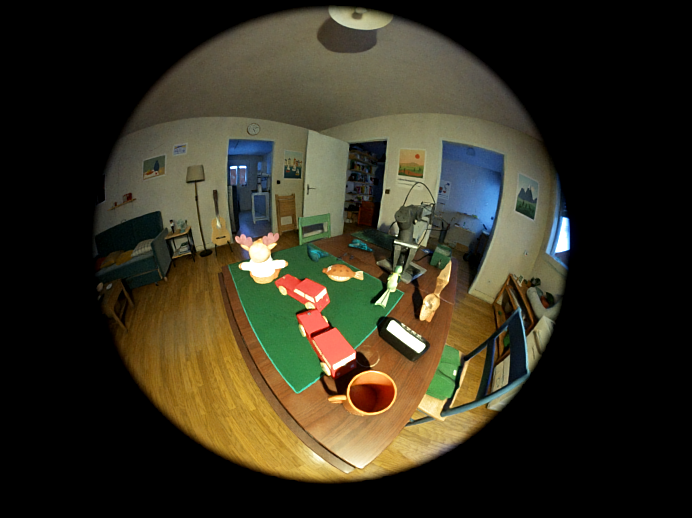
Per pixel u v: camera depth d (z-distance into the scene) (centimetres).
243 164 502.9
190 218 179.8
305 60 63.4
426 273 64.9
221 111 129.0
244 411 36.5
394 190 209.2
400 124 163.6
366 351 29.6
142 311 57.4
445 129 118.8
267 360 25.0
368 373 18.0
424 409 22.4
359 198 459.0
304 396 18.4
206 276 149.0
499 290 104.9
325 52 52.5
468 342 77.4
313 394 19.0
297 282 48.4
